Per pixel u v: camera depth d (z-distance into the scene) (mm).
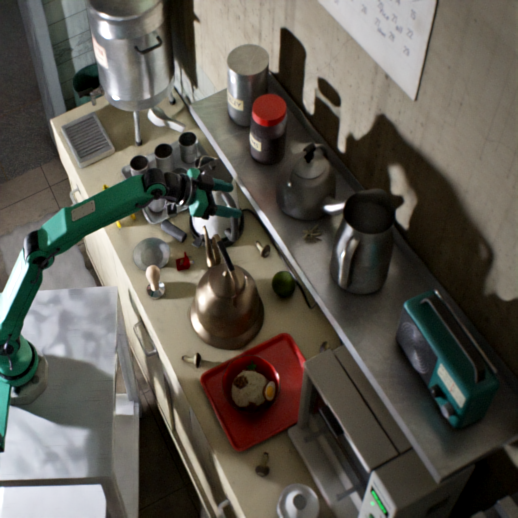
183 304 2254
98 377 2240
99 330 2331
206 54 2355
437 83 1315
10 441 2168
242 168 1826
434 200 1450
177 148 2609
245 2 1947
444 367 1345
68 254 3533
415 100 1391
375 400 1651
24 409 2218
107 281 3058
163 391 2640
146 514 2798
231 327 2091
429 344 1373
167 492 2833
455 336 1327
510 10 1096
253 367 2033
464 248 1412
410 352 1454
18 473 2110
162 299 2275
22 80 4278
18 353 2123
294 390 2045
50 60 3391
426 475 1545
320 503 1870
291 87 1867
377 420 1630
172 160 2517
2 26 4586
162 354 2228
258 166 1822
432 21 1266
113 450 2141
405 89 1405
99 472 2076
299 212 1692
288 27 1770
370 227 1598
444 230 1454
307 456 1904
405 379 1464
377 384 1470
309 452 1909
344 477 1824
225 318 2073
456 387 1325
